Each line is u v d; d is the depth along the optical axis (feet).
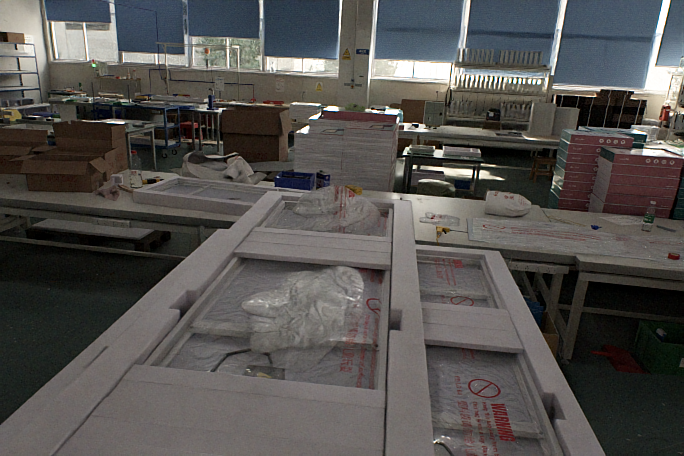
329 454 2.221
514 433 3.360
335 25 35.293
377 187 18.017
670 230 11.860
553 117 27.789
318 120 19.926
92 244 15.526
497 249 10.223
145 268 14.298
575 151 15.107
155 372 2.726
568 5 32.436
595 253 10.094
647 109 33.647
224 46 35.550
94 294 12.644
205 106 32.267
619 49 32.696
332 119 19.937
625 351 11.151
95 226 15.888
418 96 35.957
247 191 12.907
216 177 13.907
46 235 16.319
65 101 31.795
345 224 5.106
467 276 5.823
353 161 17.855
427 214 11.950
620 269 9.654
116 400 2.494
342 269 4.034
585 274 9.851
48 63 40.053
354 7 33.970
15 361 9.819
